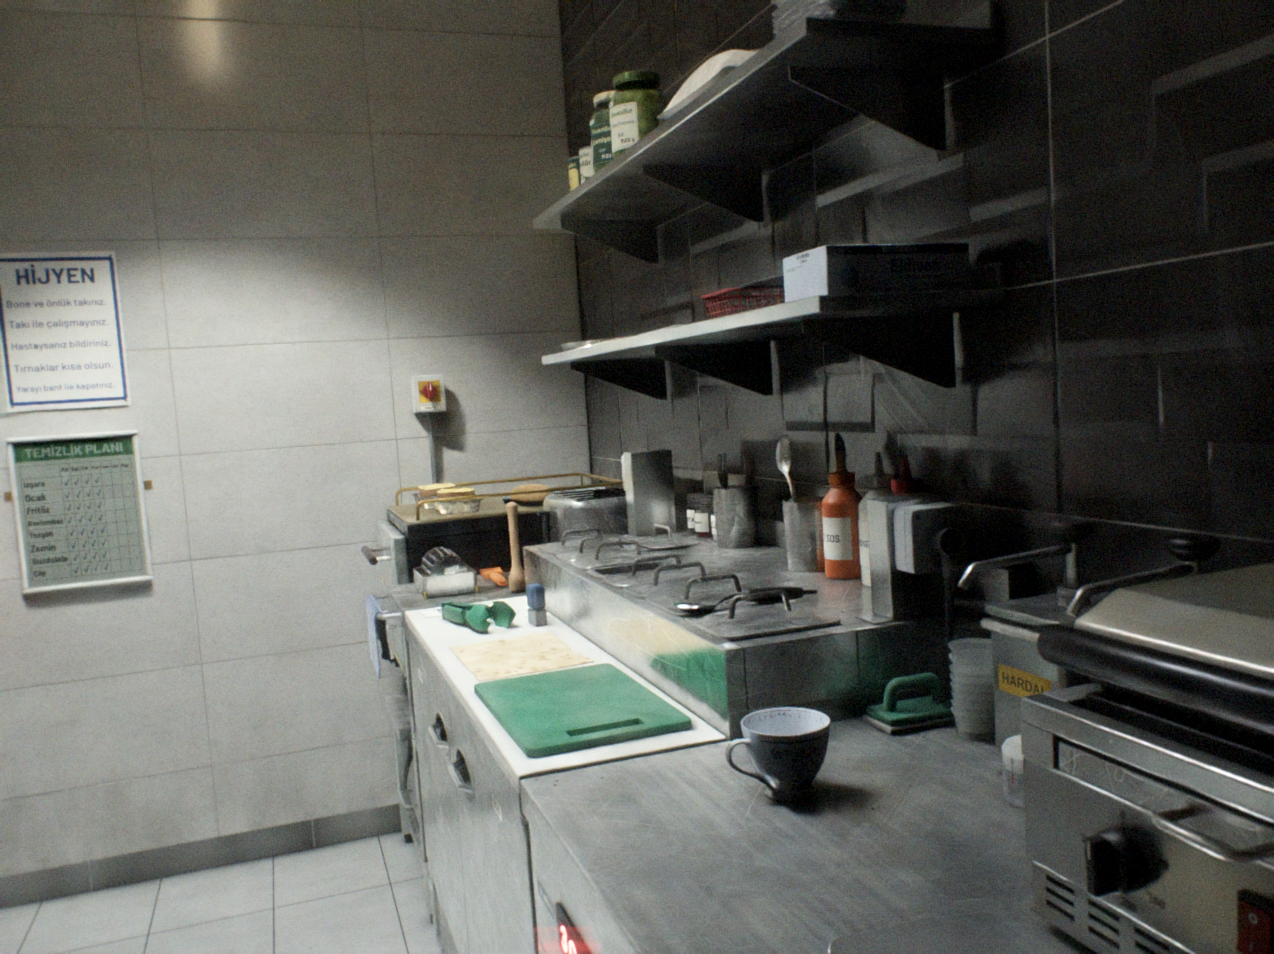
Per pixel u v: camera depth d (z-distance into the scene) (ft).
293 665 10.163
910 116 4.873
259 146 9.791
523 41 10.548
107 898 9.518
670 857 3.214
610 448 10.368
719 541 6.956
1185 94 3.696
